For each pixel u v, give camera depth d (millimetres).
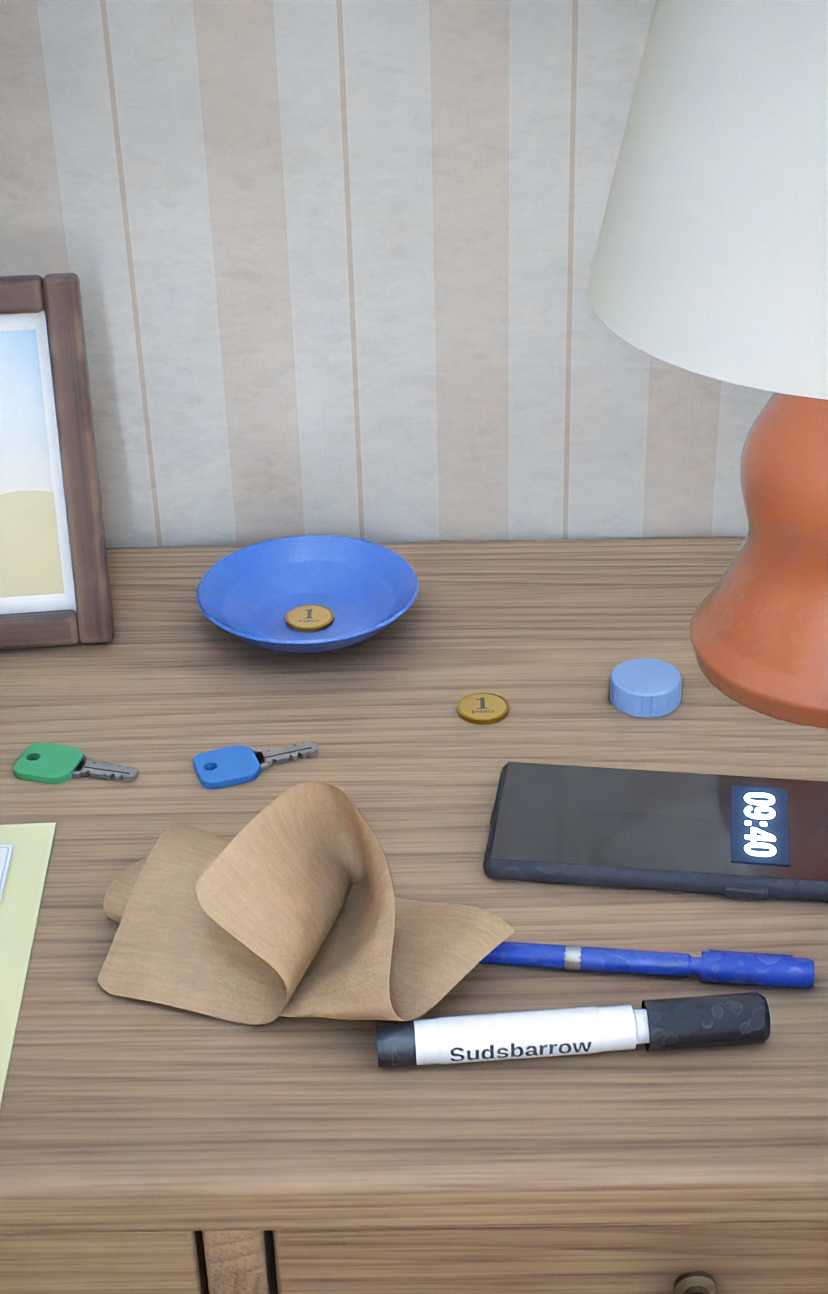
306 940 662
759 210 675
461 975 658
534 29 857
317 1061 646
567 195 897
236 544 992
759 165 672
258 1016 661
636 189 726
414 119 878
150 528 987
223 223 904
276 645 848
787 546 802
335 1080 638
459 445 963
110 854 749
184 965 674
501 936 673
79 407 848
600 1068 641
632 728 819
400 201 898
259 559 921
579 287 920
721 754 801
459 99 874
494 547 965
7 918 715
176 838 717
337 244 909
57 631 880
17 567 876
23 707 843
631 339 732
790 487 785
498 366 941
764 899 711
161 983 672
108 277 917
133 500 979
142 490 976
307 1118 623
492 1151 609
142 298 923
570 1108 625
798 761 795
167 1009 670
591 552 958
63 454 854
